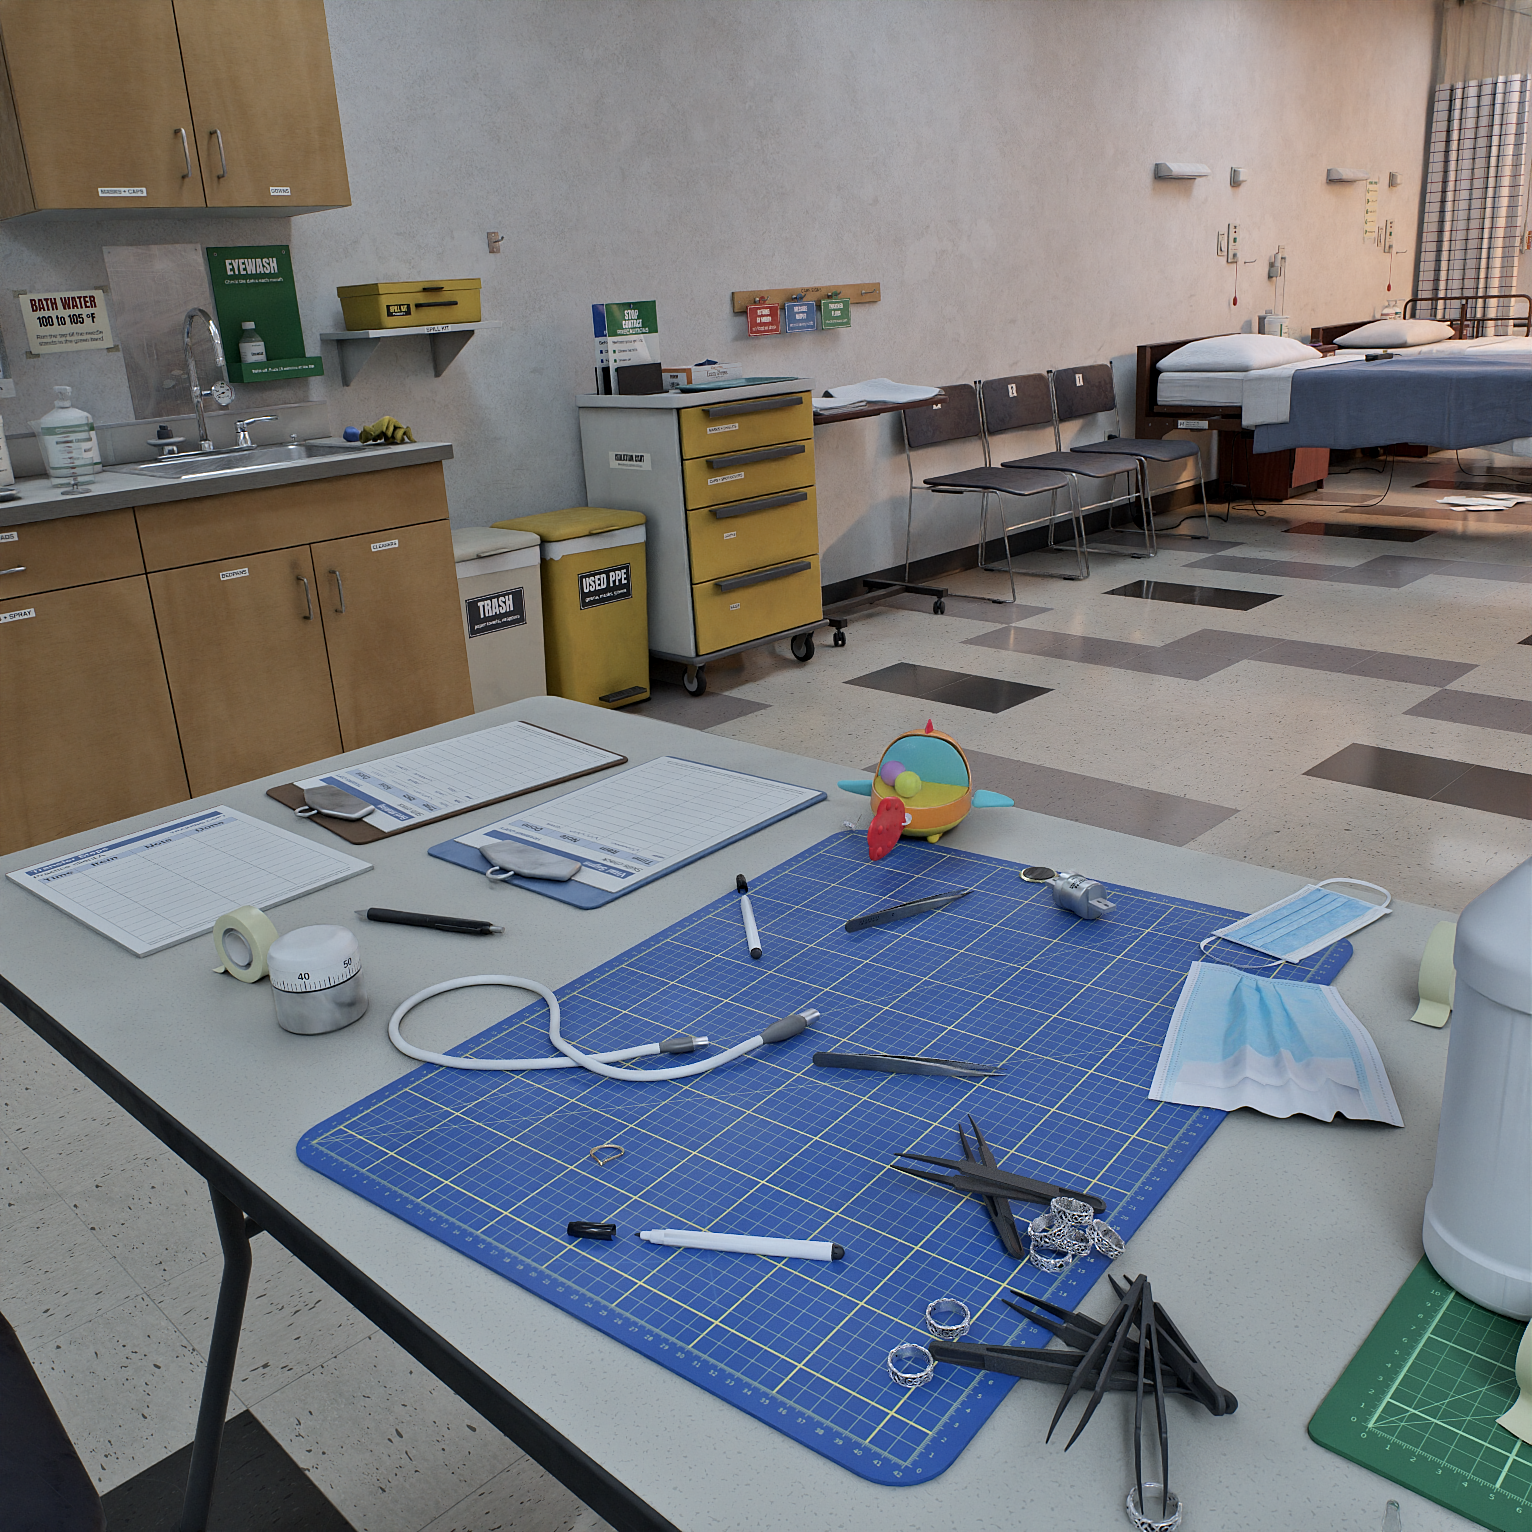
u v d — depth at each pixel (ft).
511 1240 2.412
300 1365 5.578
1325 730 12.237
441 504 11.530
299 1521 4.847
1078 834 4.011
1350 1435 1.895
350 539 11.012
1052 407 20.300
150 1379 5.551
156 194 10.331
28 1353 5.734
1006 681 14.342
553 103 13.798
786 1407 2.011
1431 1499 1.795
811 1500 1.863
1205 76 21.979
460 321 12.594
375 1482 4.991
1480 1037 2.005
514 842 4.126
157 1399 5.444
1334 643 14.949
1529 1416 1.892
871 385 17.116
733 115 15.429
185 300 11.664
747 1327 2.173
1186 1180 2.465
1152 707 13.189
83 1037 3.222
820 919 3.561
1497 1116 2.004
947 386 18.770
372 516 11.110
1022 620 16.817
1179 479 23.685
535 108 13.667
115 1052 3.146
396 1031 3.116
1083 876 3.513
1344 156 25.778
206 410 11.958
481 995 3.300
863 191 17.079
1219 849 9.910
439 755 5.056
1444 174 28.204
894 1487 1.875
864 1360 2.090
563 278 14.262
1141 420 21.772
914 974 3.247
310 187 11.141
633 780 4.660
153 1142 7.182
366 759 5.115
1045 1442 1.847
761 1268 2.303
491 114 13.343
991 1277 2.246
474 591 12.633
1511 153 27.040
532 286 14.021
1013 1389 2.027
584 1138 2.694
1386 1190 2.402
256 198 10.855
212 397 11.520
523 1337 2.194
